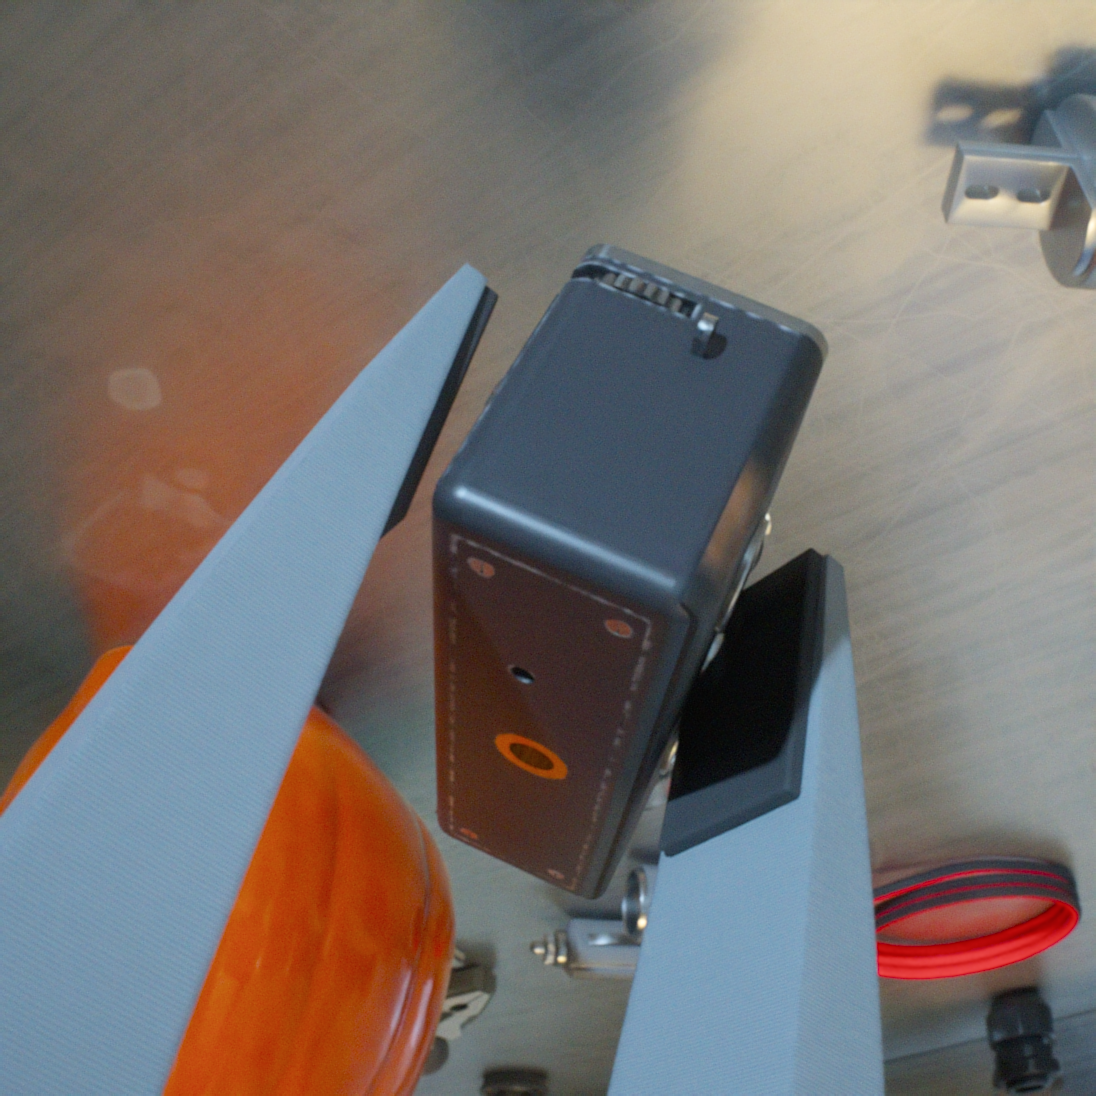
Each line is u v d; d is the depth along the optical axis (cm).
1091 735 33.4
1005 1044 49.7
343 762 27.3
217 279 21.2
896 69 17.8
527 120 18.7
